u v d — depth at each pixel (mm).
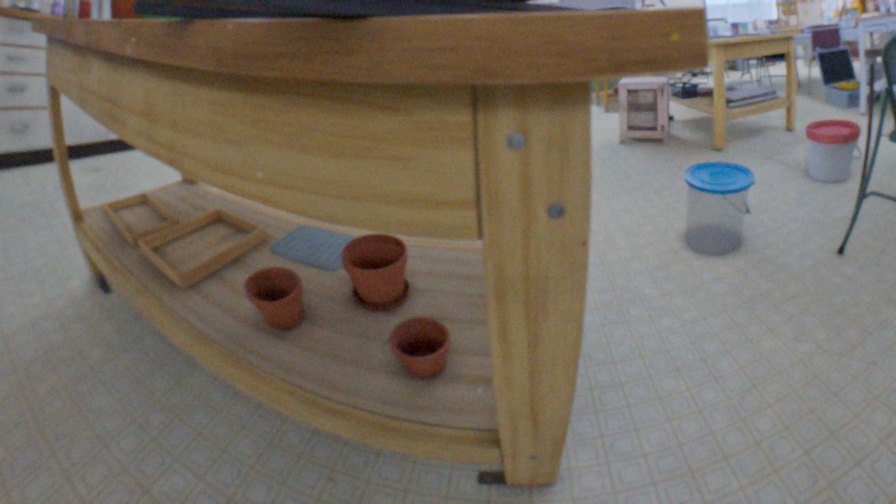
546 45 173
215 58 177
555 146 211
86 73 228
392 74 173
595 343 494
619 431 205
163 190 586
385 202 206
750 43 1813
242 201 735
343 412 158
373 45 176
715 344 375
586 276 191
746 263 644
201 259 380
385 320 402
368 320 392
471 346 358
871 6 3431
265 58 176
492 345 179
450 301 485
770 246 675
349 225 202
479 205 209
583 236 198
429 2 211
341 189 207
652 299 623
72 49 236
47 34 193
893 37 483
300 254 557
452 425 176
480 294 513
